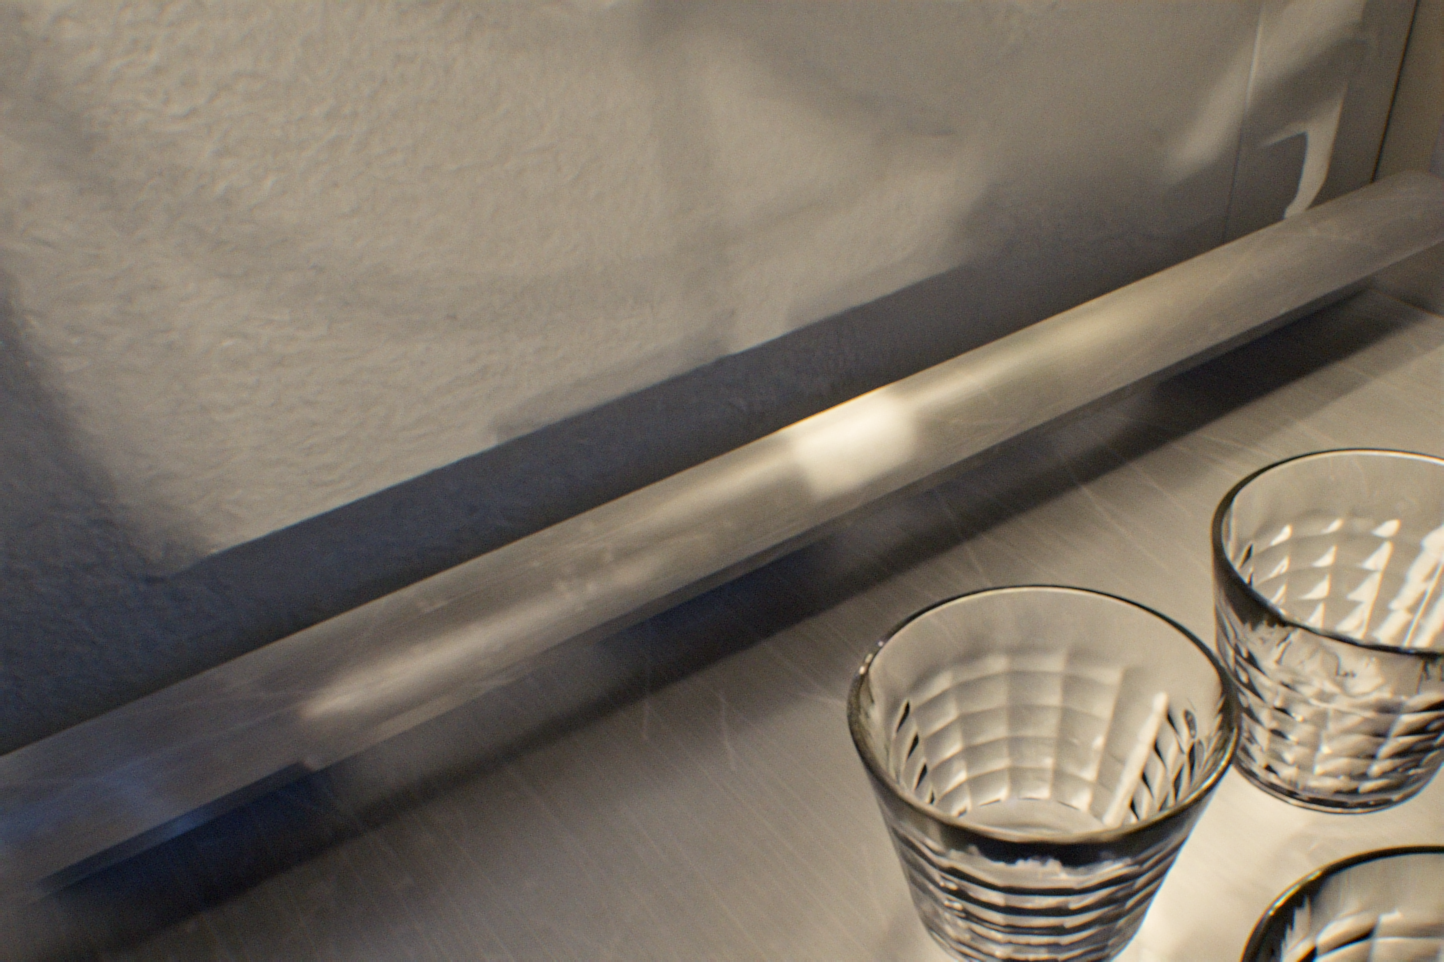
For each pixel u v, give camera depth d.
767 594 0.458
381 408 0.411
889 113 0.453
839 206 0.465
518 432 0.446
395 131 0.363
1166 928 0.350
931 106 0.461
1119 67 0.501
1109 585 0.451
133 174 0.332
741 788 0.394
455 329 0.409
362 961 0.357
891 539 0.476
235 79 0.333
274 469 0.403
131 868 0.385
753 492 0.411
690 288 0.450
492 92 0.371
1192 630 0.433
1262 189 0.596
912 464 0.436
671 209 0.427
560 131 0.390
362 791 0.402
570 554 0.389
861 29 0.427
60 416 0.358
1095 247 0.555
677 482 0.410
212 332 0.367
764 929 0.357
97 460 0.371
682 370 0.469
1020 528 0.477
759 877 0.370
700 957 0.352
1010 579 0.457
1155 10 0.494
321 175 0.358
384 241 0.379
